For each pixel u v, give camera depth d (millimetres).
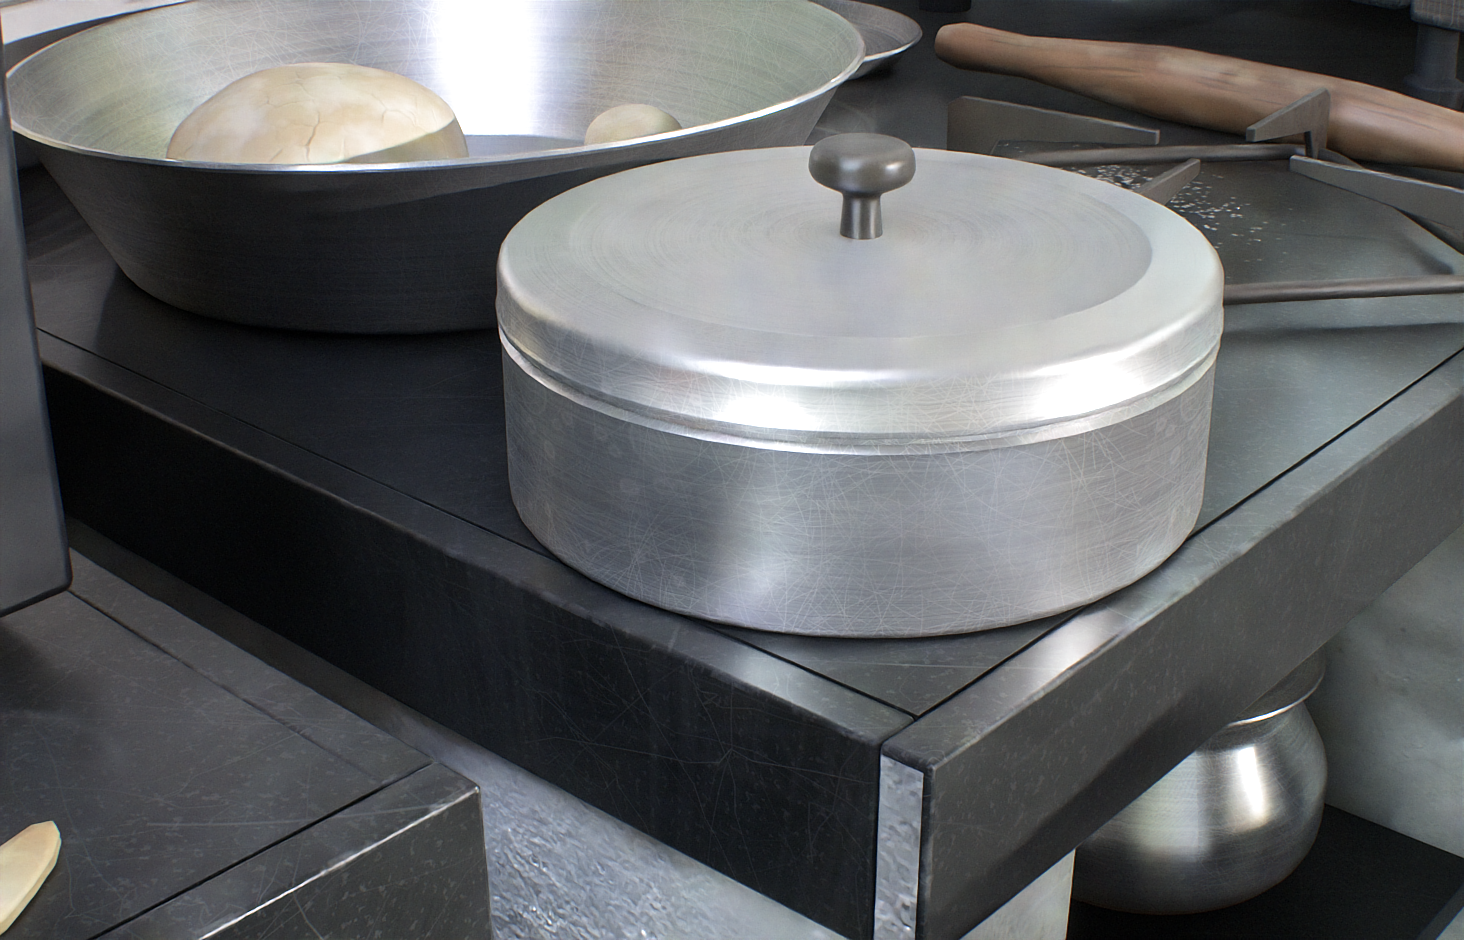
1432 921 1033
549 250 548
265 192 636
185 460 630
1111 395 489
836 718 468
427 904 440
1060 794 501
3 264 452
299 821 429
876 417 473
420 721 608
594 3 915
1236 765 992
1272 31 1156
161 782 441
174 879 408
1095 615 511
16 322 459
